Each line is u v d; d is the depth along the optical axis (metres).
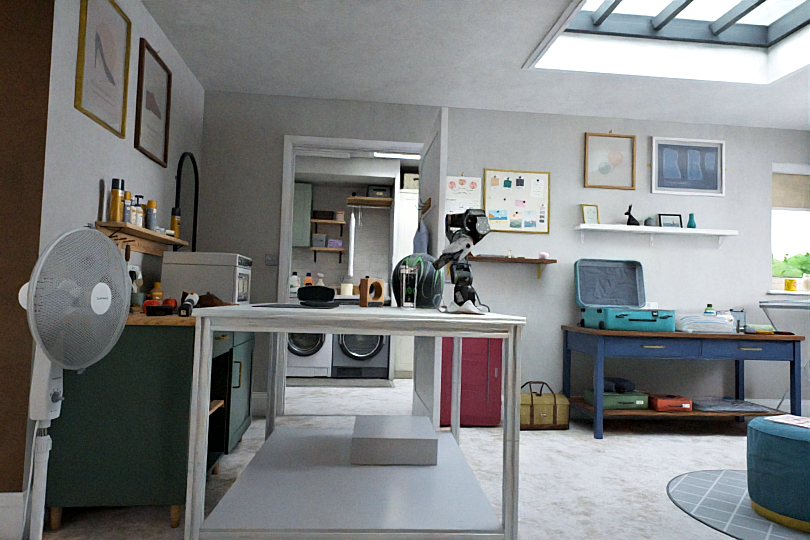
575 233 4.291
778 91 3.750
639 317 3.694
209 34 3.163
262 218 4.041
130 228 2.475
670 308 4.345
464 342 3.810
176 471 2.059
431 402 3.158
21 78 2.007
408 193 6.021
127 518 2.144
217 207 4.010
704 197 4.421
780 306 4.125
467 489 1.918
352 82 3.806
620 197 4.345
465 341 3.811
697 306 4.369
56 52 2.055
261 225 4.037
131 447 2.047
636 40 3.509
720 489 2.681
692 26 3.542
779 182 4.553
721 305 4.391
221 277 2.966
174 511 2.067
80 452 2.027
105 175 2.488
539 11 2.799
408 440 2.182
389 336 5.949
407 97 4.059
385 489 1.893
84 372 2.042
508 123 4.277
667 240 4.370
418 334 1.608
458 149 4.224
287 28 3.060
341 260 6.465
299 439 2.504
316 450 2.337
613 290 4.158
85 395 2.038
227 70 3.669
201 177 4.009
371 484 1.939
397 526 1.593
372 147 4.143
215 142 4.031
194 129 3.824
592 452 3.279
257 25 3.038
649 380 4.297
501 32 3.030
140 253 2.929
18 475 1.941
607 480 2.773
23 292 1.654
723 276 4.405
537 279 4.241
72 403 2.032
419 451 2.182
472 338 3.817
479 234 2.070
